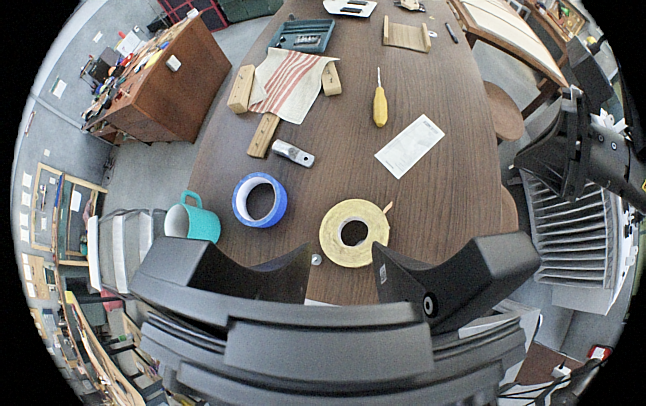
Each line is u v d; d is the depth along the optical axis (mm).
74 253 1033
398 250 324
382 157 357
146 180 1470
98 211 1578
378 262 120
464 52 397
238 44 1701
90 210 1358
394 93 384
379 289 117
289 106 397
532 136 877
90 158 1350
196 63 1155
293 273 96
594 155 51
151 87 836
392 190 345
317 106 395
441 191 334
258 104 413
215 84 1483
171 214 296
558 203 615
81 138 1080
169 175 1427
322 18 473
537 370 328
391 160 354
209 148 408
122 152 1668
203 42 1112
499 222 308
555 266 585
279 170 375
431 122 361
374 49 418
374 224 302
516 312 323
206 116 1497
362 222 340
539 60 363
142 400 275
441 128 357
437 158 347
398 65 400
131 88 756
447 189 334
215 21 1717
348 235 338
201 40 1079
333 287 323
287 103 395
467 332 311
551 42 826
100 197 1618
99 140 1460
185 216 333
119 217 967
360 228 338
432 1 474
